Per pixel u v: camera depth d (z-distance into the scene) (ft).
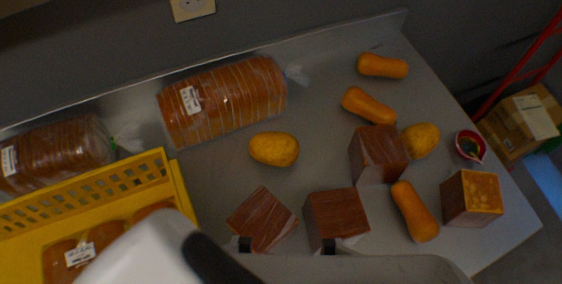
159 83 2.445
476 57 4.493
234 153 2.391
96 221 2.046
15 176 1.884
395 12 2.859
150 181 2.131
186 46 2.359
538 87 4.434
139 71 2.363
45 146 1.944
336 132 2.510
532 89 4.406
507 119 4.234
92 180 1.815
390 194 2.271
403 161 2.057
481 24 3.771
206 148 2.403
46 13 1.696
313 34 2.684
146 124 2.485
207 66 2.508
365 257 0.652
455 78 4.795
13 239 1.937
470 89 5.463
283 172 2.330
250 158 2.376
